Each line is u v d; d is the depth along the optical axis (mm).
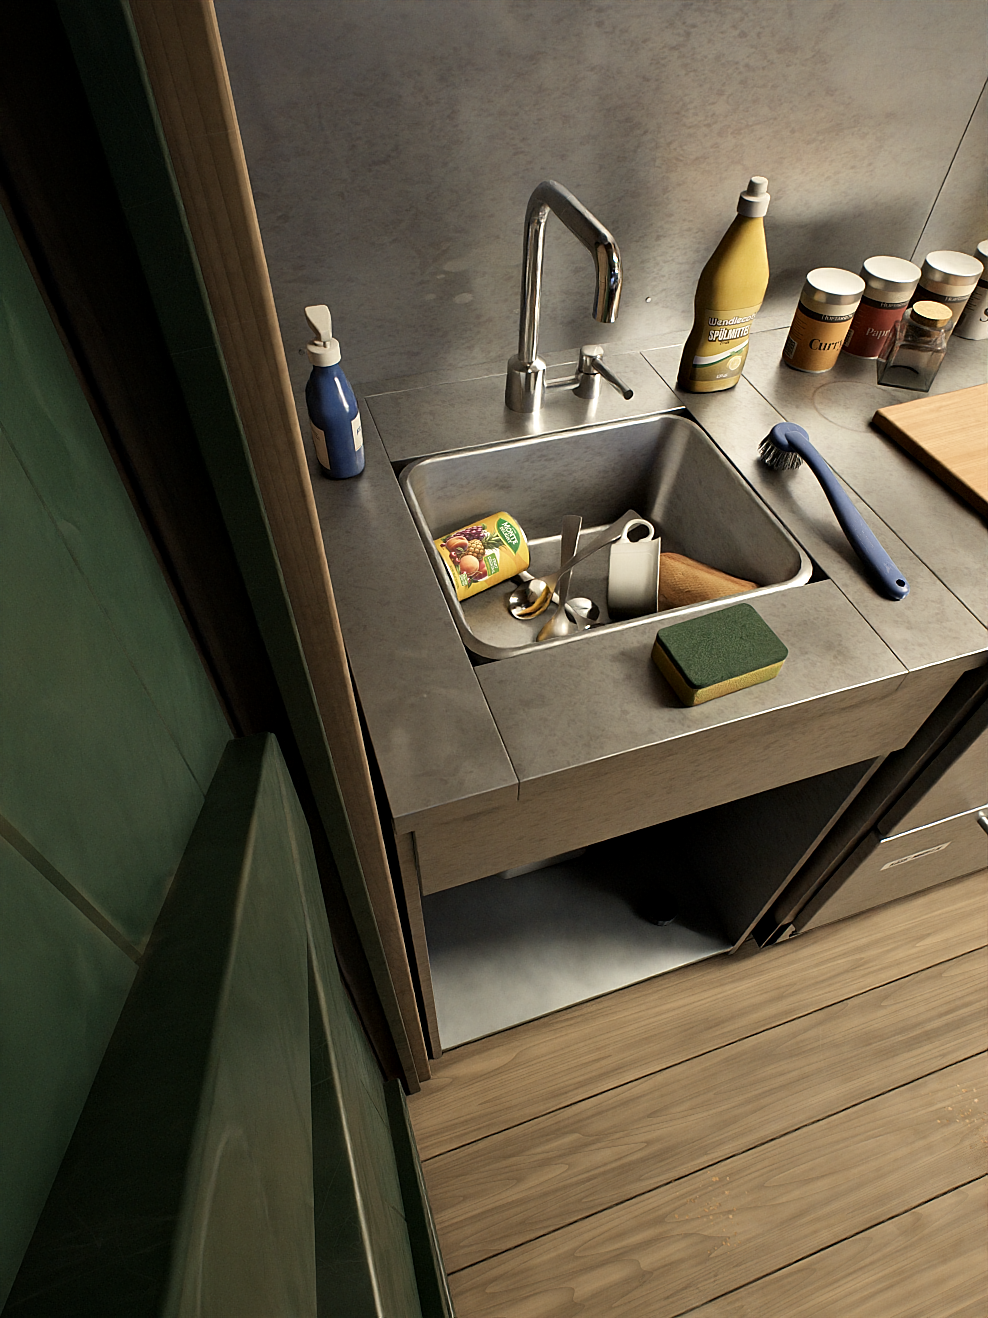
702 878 1414
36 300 229
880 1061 1286
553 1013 1324
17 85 204
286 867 317
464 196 819
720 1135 1216
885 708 729
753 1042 1301
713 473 874
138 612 262
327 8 669
